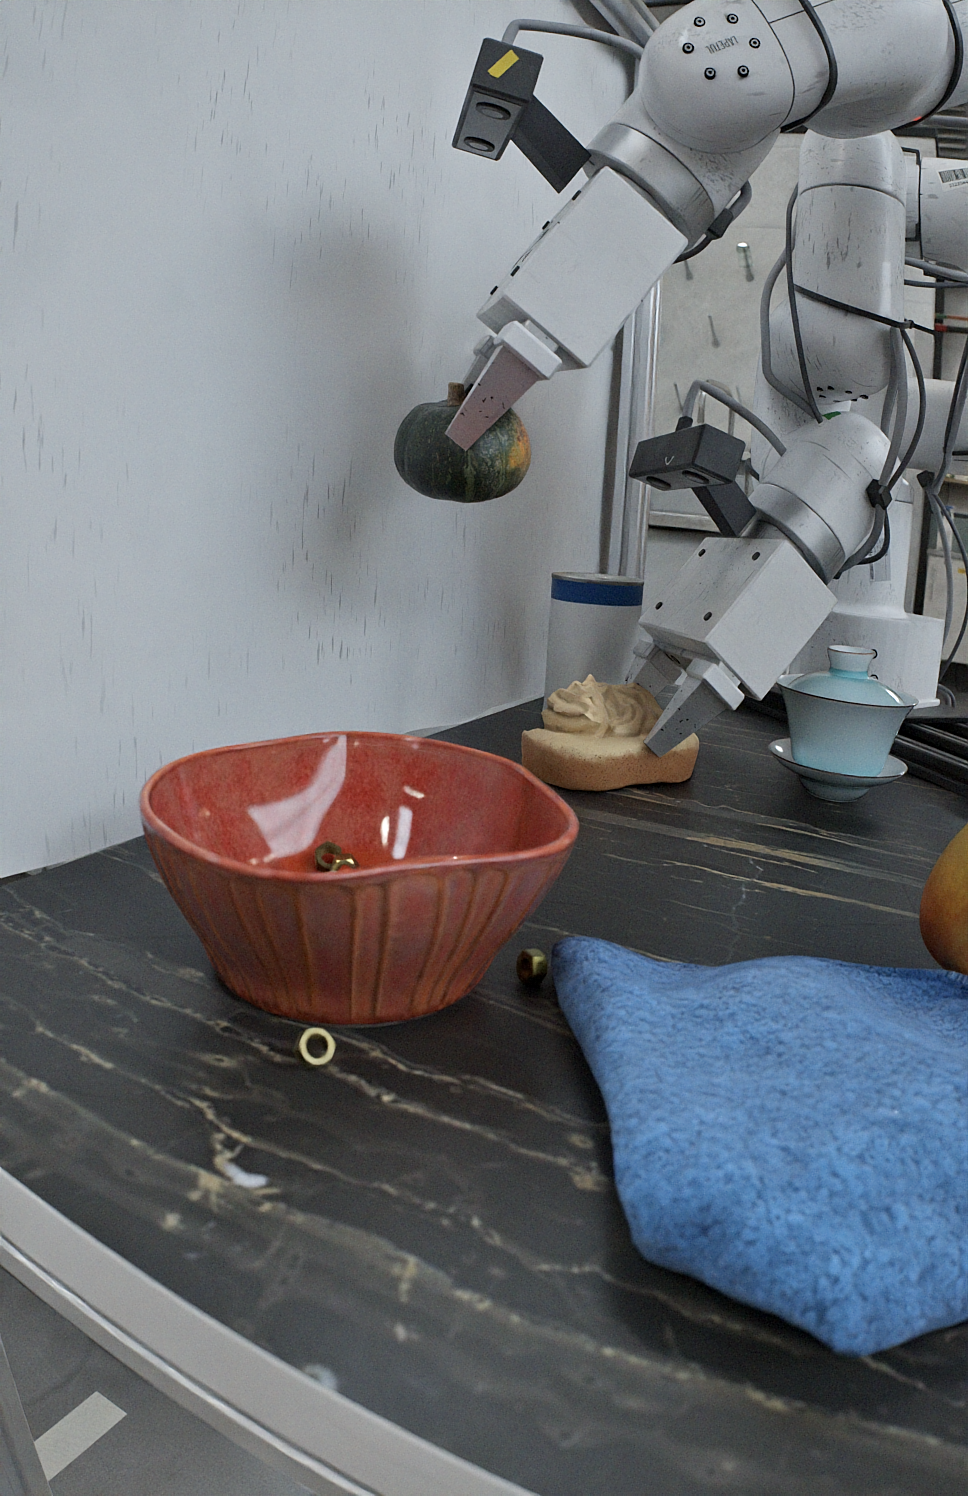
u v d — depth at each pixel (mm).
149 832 309
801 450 598
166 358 434
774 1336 195
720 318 2646
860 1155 197
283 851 405
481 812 405
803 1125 210
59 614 413
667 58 373
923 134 2237
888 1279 175
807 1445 164
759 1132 211
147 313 417
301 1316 197
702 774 660
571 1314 203
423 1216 233
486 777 407
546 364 424
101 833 457
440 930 298
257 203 468
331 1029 319
